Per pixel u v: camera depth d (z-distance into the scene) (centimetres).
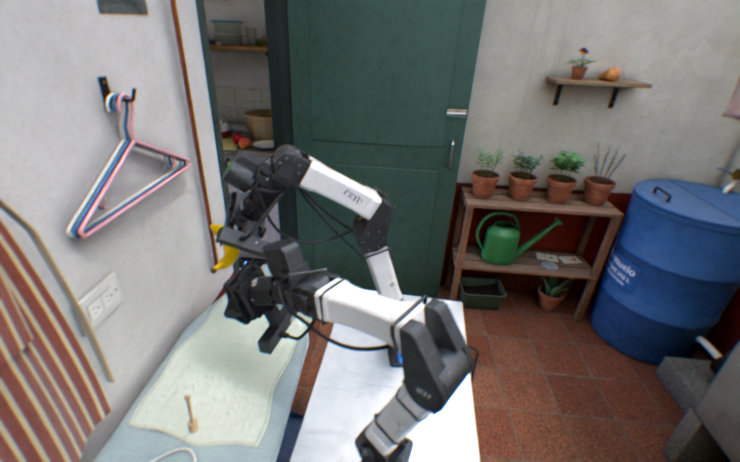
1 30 55.2
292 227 255.4
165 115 96.8
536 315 254.0
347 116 213.5
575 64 197.7
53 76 64.2
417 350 50.1
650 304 205.5
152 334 98.1
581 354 224.8
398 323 53.1
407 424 60.6
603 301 232.1
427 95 204.3
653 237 196.3
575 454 171.8
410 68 199.0
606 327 231.0
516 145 227.3
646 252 200.8
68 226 67.9
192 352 102.3
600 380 208.6
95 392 74.2
